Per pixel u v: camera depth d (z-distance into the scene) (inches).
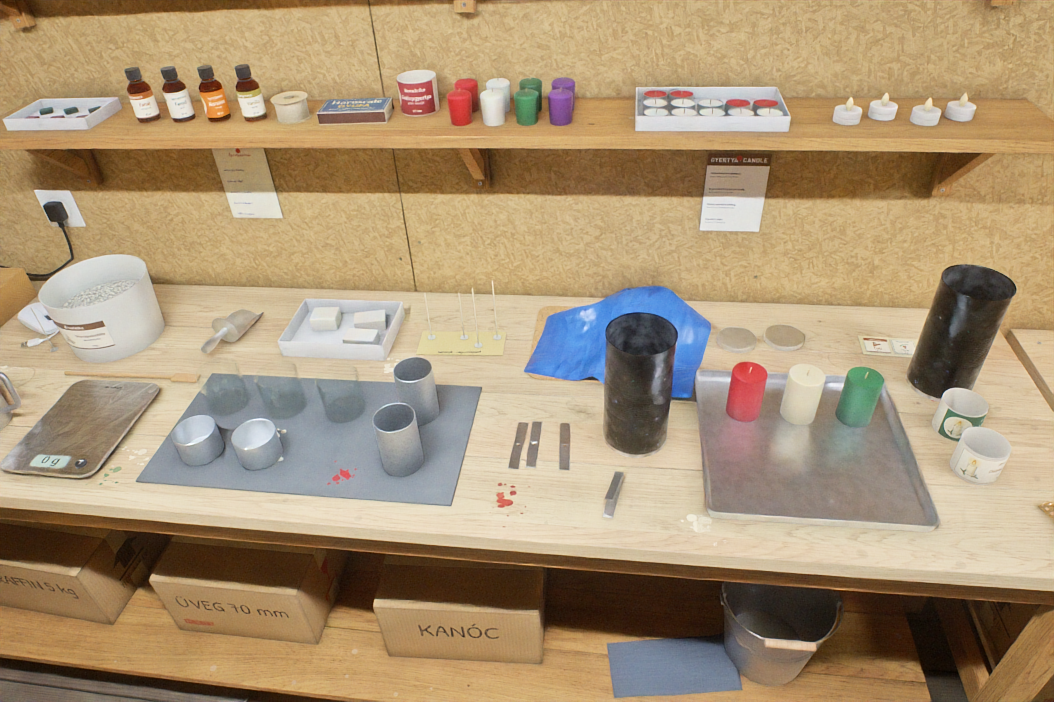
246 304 58.00
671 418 45.15
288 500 41.42
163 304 58.66
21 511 45.43
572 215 52.20
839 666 58.98
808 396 42.35
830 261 51.71
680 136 40.74
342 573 68.10
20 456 44.34
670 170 49.08
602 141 41.47
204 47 47.98
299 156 52.13
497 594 57.26
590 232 52.86
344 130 44.17
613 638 62.08
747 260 52.57
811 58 43.43
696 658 60.13
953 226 48.81
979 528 37.40
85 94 51.24
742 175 48.47
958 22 41.09
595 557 38.53
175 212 56.59
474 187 50.88
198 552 61.90
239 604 60.32
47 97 51.77
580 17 43.75
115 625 65.37
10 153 55.17
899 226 49.35
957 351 42.61
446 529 39.23
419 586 58.19
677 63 44.67
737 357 49.54
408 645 60.30
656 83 45.60
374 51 46.69
